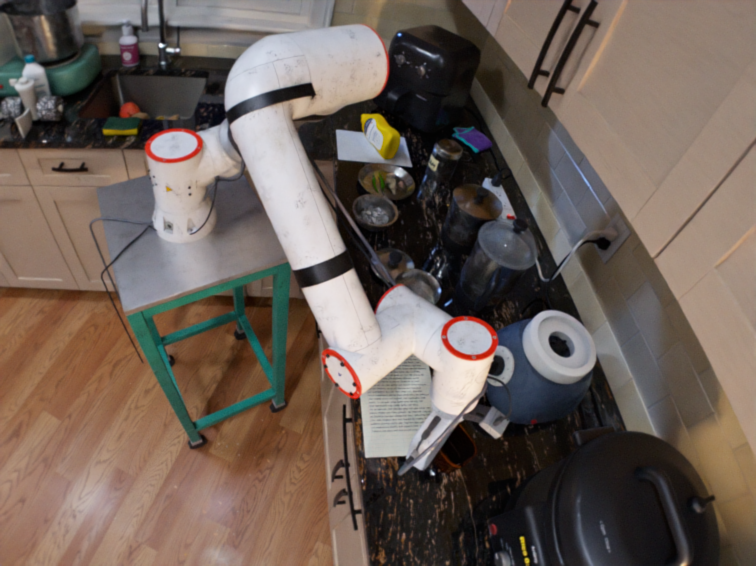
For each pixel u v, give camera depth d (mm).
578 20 627
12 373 1403
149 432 1451
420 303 630
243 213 991
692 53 428
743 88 361
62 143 1061
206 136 819
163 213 848
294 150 498
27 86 982
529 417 805
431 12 1535
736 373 373
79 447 1329
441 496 721
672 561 447
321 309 540
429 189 1281
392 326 593
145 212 920
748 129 361
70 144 1071
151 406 1515
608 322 988
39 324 1569
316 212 514
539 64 696
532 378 763
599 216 1029
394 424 790
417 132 1482
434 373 621
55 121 1103
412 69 1326
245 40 1504
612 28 558
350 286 542
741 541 578
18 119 982
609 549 470
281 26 1470
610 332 977
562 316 825
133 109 1450
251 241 943
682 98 451
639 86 520
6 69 1070
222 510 1353
